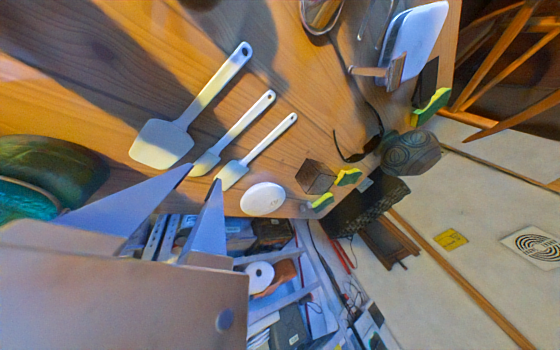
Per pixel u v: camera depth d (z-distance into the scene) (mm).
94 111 168
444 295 1262
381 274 1641
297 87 244
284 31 189
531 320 959
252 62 197
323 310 1225
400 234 1569
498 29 629
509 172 1122
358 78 279
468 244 1232
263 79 216
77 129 173
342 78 266
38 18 120
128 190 72
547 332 913
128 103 175
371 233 1807
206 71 184
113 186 231
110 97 166
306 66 228
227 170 291
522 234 1037
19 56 128
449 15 268
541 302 950
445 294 1259
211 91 194
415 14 212
